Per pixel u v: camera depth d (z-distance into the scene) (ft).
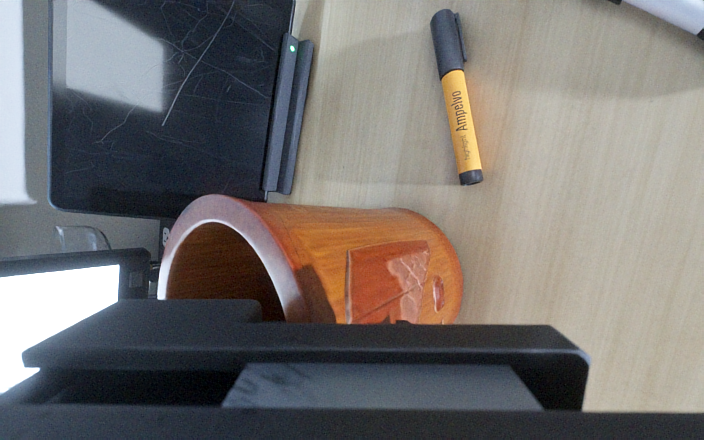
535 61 0.530
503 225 0.569
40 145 1.156
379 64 0.743
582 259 0.493
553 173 0.516
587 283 0.489
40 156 1.161
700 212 0.410
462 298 0.621
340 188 0.834
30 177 1.150
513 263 0.559
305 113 0.921
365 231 0.400
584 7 0.485
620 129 0.460
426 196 0.669
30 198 1.161
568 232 0.504
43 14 1.098
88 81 0.688
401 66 0.703
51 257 0.620
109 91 0.710
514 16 0.550
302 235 0.294
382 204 0.745
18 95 1.085
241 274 0.517
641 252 0.448
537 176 0.532
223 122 0.848
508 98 0.559
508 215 0.563
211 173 0.866
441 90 0.642
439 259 0.541
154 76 0.745
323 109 0.871
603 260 0.476
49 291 0.622
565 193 0.506
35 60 1.103
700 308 0.411
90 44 0.674
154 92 0.753
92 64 0.684
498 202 0.573
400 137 0.708
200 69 0.789
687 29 0.403
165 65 0.750
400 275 0.381
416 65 0.679
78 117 0.695
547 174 0.522
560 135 0.509
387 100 0.730
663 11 0.411
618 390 0.467
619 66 0.460
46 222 1.211
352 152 0.804
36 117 1.133
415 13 0.678
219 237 0.421
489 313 0.588
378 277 0.334
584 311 0.492
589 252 0.487
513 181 0.556
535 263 0.536
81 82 0.683
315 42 0.887
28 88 1.102
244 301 0.178
